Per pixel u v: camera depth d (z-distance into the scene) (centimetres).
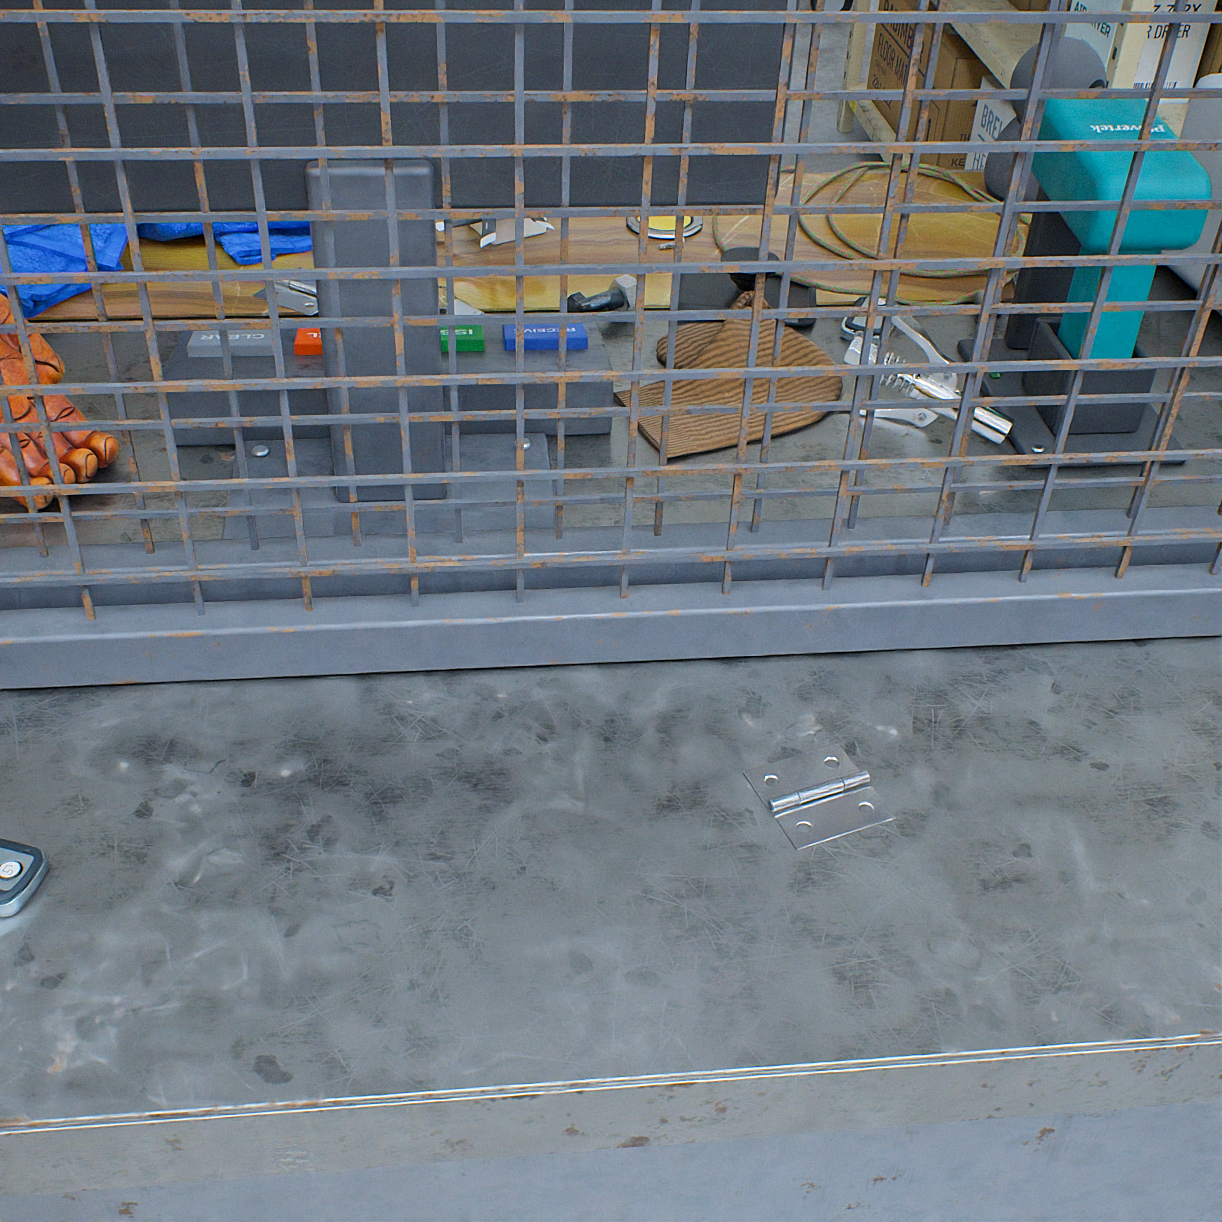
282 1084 54.2
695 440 87.7
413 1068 54.9
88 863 61.9
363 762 66.9
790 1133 58.1
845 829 64.7
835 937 60.2
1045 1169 107.8
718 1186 104.4
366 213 61.7
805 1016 57.3
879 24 351.3
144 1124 53.1
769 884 62.3
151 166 68.6
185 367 85.2
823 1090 56.4
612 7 66.2
